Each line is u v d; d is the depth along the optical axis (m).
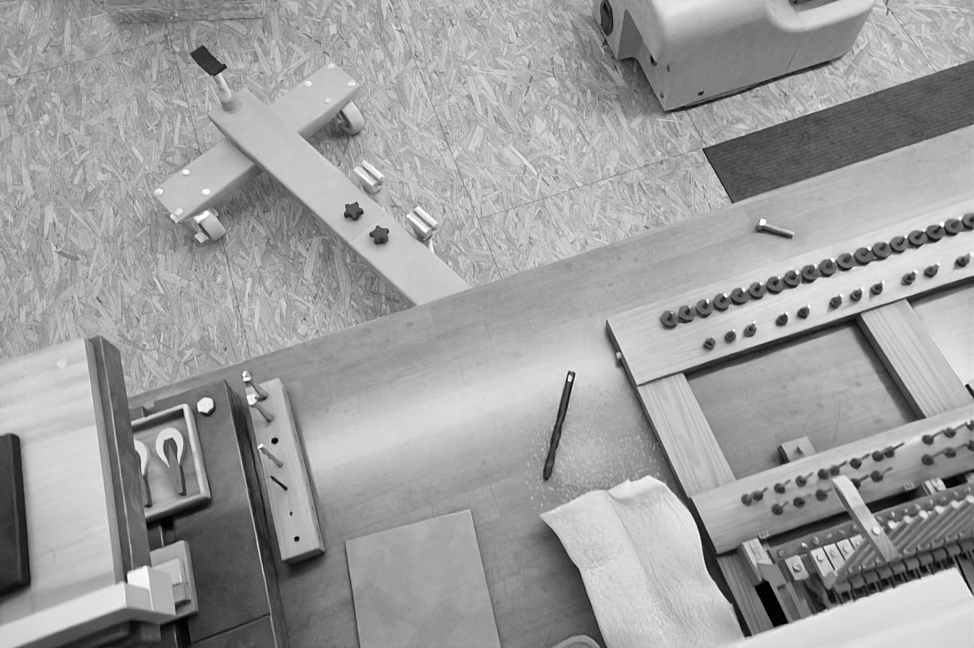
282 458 0.926
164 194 2.043
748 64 2.169
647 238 1.066
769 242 1.054
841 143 2.184
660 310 0.994
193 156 2.276
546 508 0.923
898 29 2.340
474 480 0.940
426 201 2.180
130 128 2.326
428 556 0.902
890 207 1.067
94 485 0.599
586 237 2.109
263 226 2.170
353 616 0.885
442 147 2.253
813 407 0.959
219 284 2.101
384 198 2.190
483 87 2.335
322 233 2.152
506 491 0.933
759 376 0.978
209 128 2.315
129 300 2.093
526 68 2.356
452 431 0.966
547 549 0.904
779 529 0.871
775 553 0.777
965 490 0.792
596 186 2.174
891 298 0.986
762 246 1.052
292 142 2.034
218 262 2.129
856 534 0.781
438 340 1.018
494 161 2.225
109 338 2.050
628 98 2.292
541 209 2.152
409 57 2.394
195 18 2.476
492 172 2.210
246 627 0.833
